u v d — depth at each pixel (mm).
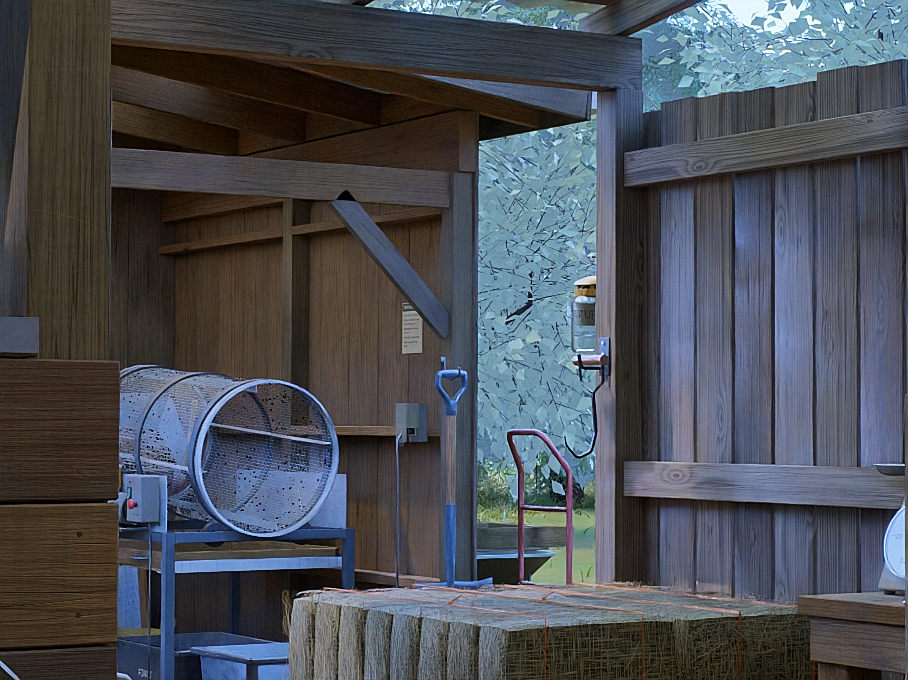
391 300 9413
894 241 5155
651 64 33649
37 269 2304
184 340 11103
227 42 5343
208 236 10900
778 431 5483
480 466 35473
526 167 24851
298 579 9955
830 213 5342
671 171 5759
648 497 5919
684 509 5789
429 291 8812
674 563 5819
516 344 23107
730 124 5665
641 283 5953
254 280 10478
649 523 5913
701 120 5765
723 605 5057
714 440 5692
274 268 10311
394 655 4849
